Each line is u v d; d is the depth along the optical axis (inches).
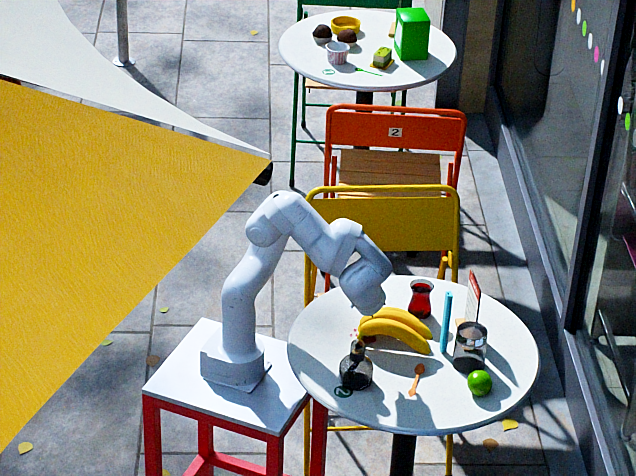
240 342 127.40
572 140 223.98
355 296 118.81
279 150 217.88
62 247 38.62
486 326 132.38
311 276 151.43
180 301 183.32
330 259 118.21
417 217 148.06
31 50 50.02
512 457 160.13
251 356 128.55
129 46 247.21
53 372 35.84
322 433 138.02
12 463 156.30
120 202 40.02
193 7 262.24
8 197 39.02
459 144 166.16
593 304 186.07
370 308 121.31
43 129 40.44
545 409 167.47
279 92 234.40
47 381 35.59
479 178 212.82
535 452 160.99
